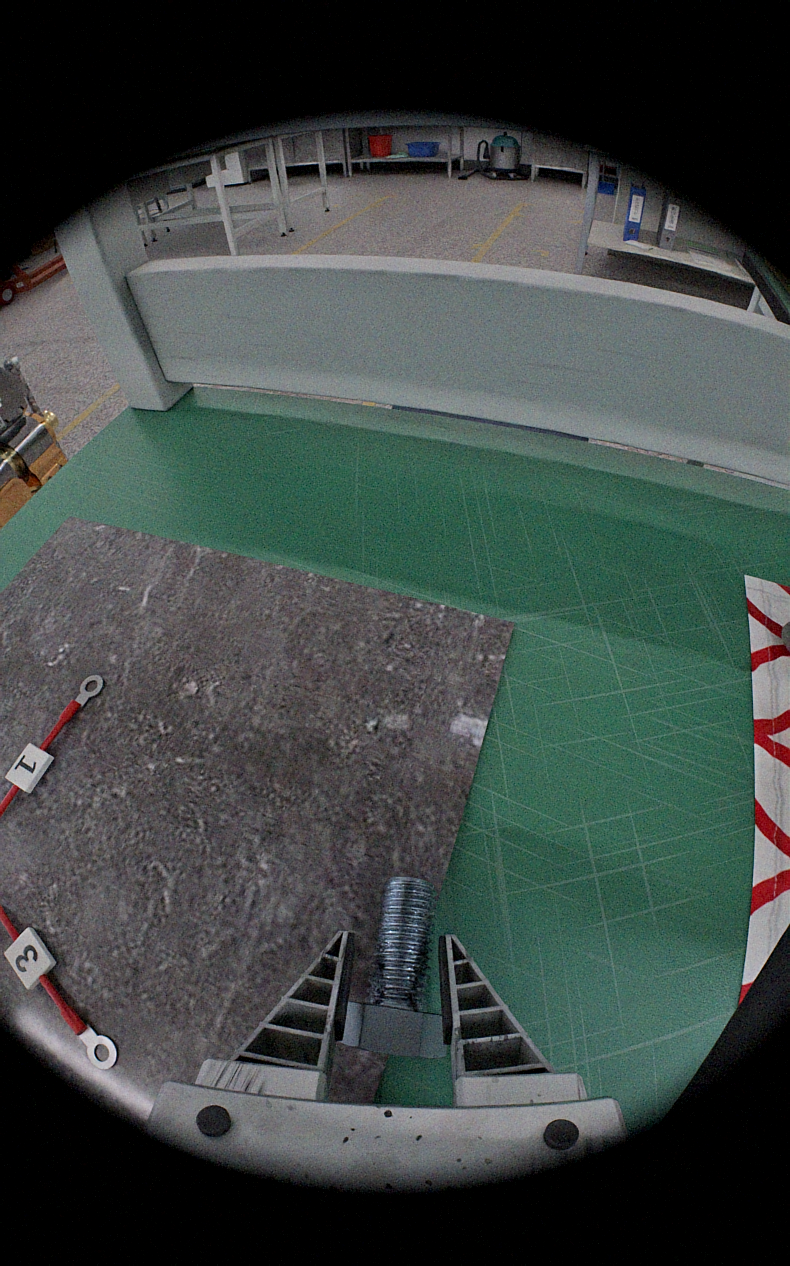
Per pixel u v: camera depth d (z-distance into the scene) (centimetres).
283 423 32.7
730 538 24.9
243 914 16.2
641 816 17.5
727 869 16.2
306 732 19.8
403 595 23.5
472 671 20.9
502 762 19.0
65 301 288.0
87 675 21.9
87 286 26.9
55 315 272.9
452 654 21.5
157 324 29.5
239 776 18.9
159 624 23.3
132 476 30.6
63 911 16.2
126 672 21.9
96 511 28.9
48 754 19.3
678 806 17.6
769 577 23.3
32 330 263.2
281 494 28.5
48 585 25.3
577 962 15.0
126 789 18.8
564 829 17.4
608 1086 12.9
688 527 25.4
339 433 31.6
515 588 23.7
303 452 30.7
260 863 17.1
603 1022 13.9
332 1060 10.9
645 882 16.2
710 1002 13.9
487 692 20.4
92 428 182.7
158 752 19.6
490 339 24.1
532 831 17.5
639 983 14.5
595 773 18.5
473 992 12.2
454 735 19.4
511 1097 8.7
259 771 19.0
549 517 26.3
